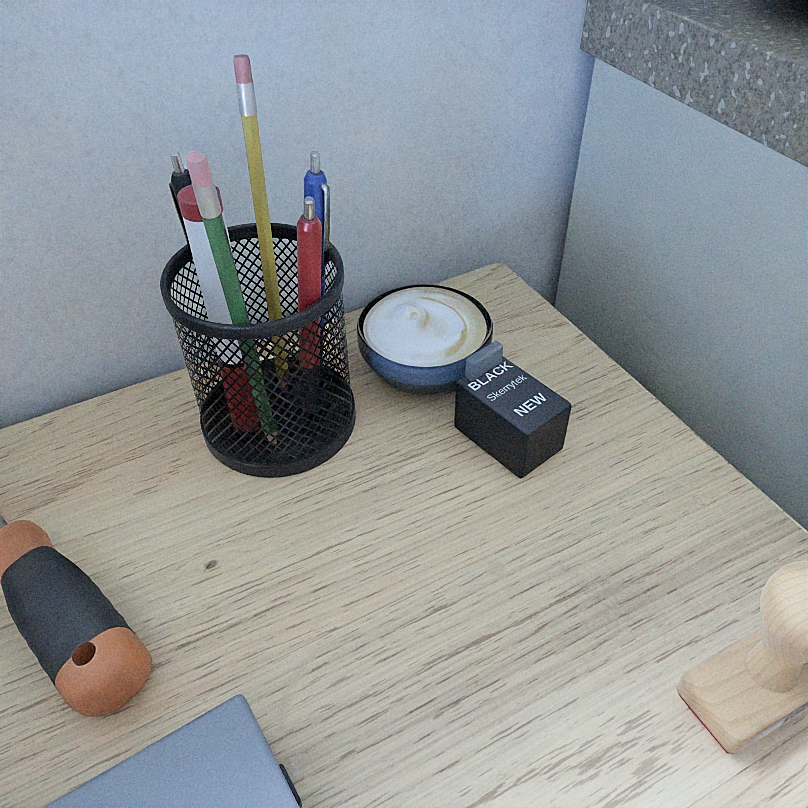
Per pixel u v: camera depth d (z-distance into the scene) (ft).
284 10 1.194
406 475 1.264
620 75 1.435
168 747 0.886
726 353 1.439
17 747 0.964
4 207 1.178
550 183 1.700
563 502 1.220
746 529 1.179
